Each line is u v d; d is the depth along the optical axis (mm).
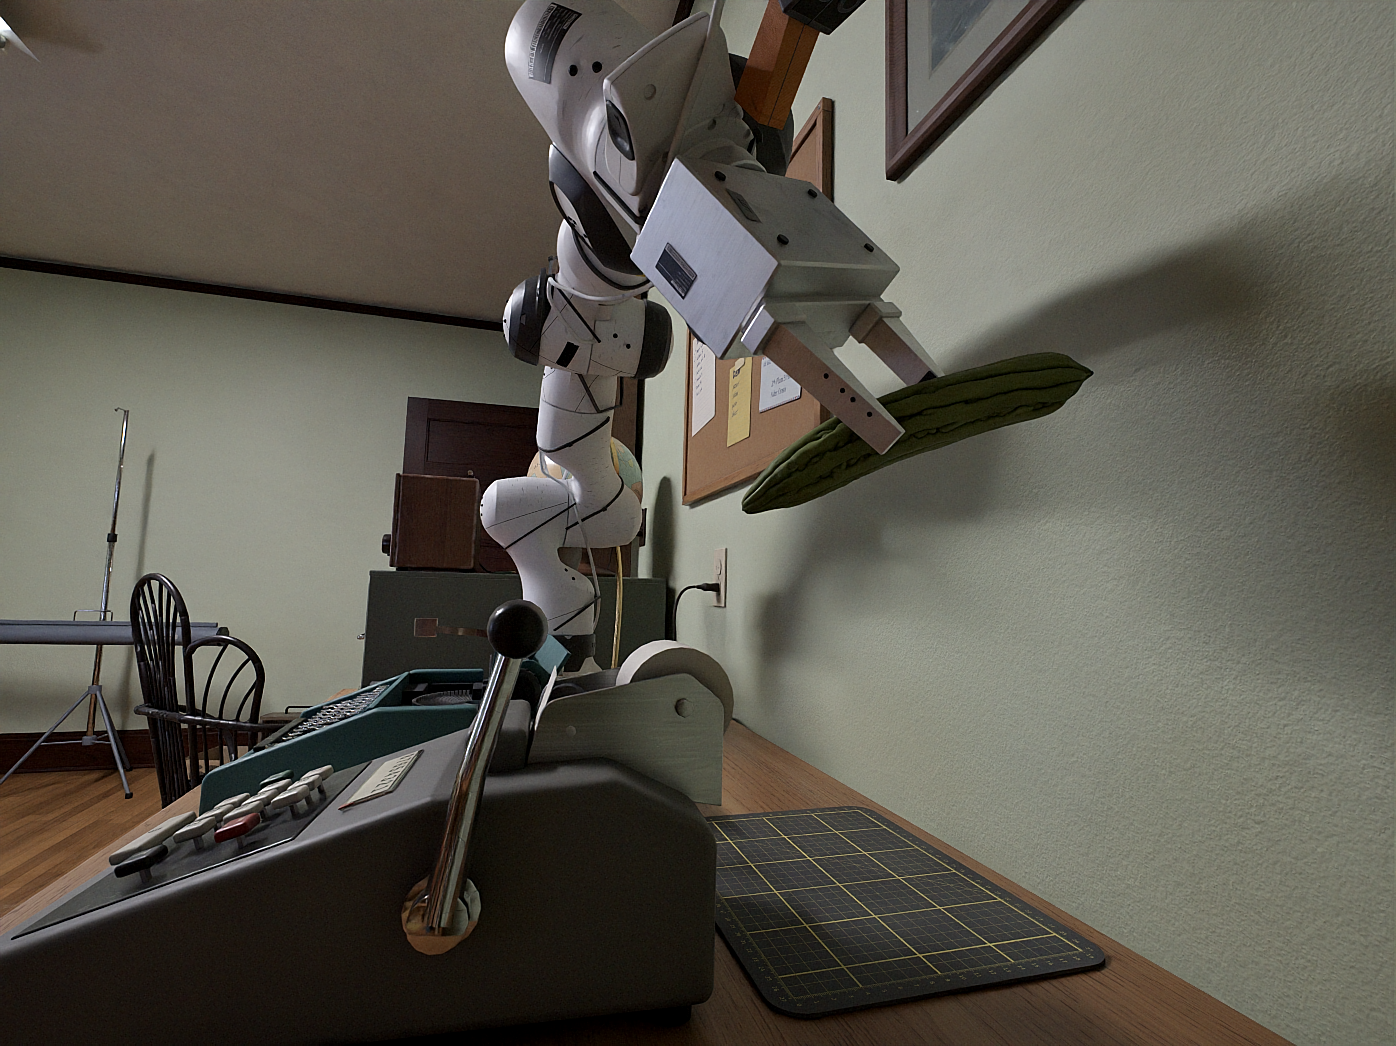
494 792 324
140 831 576
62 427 3515
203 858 322
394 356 4022
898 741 724
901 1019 347
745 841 580
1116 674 475
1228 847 397
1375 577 338
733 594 1257
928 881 508
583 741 376
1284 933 367
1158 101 468
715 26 325
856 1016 348
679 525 1666
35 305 3528
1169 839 432
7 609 3383
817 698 910
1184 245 444
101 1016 279
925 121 715
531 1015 316
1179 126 452
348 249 3355
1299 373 375
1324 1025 348
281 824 344
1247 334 403
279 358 3841
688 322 359
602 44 393
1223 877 399
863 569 813
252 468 3753
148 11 1970
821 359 320
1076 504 516
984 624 606
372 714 613
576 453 1006
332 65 2159
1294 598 371
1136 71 486
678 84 338
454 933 293
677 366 1775
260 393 3797
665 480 1837
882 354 400
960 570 642
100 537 3521
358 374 3955
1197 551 424
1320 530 361
